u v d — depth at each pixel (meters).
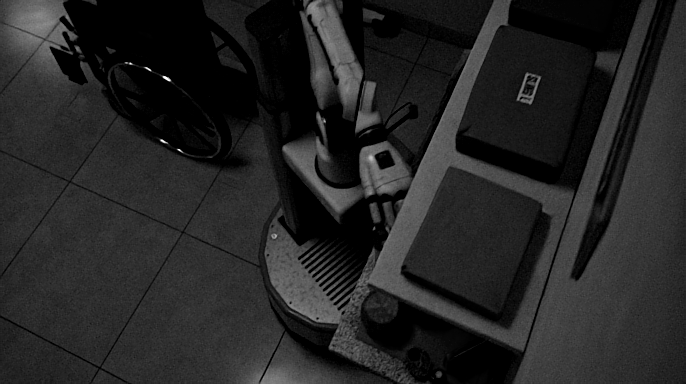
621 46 1.492
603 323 0.463
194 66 2.979
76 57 2.990
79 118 3.262
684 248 0.312
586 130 1.395
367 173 1.430
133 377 2.642
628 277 0.429
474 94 1.384
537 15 1.481
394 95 3.213
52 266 2.895
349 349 1.704
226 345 2.677
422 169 1.376
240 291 2.783
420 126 3.118
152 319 2.751
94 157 3.150
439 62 3.289
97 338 2.728
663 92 0.578
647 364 0.306
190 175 3.070
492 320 1.216
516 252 1.240
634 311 0.374
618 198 0.624
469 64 1.497
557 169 1.305
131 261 2.882
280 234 2.599
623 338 0.378
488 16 1.559
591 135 1.388
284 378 2.600
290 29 1.766
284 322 2.605
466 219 1.280
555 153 1.307
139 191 3.046
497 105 1.367
